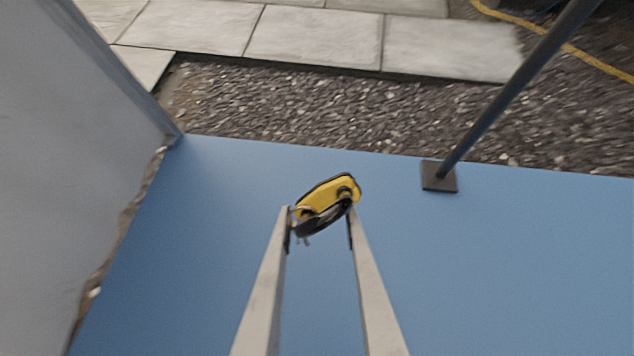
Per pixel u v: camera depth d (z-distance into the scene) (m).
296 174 0.484
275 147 0.513
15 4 0.274
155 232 0.434
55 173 0.340
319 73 1.733
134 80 0.397
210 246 0.423
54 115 0.324
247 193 0.467
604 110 1.520
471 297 0.385
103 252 0.411
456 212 0.447
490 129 1.461
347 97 1.630
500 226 0.435
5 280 0.301
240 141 0.520
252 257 0.414
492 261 0.409
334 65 1.676
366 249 0.155
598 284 0.392
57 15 0.298
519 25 1.894
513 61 1.682
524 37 1.829
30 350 0.319
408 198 0.460
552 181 0.474
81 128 0.361
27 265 0.318
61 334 0.357
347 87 1.665
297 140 1.452
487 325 0.368
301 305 0.382
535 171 0.484
